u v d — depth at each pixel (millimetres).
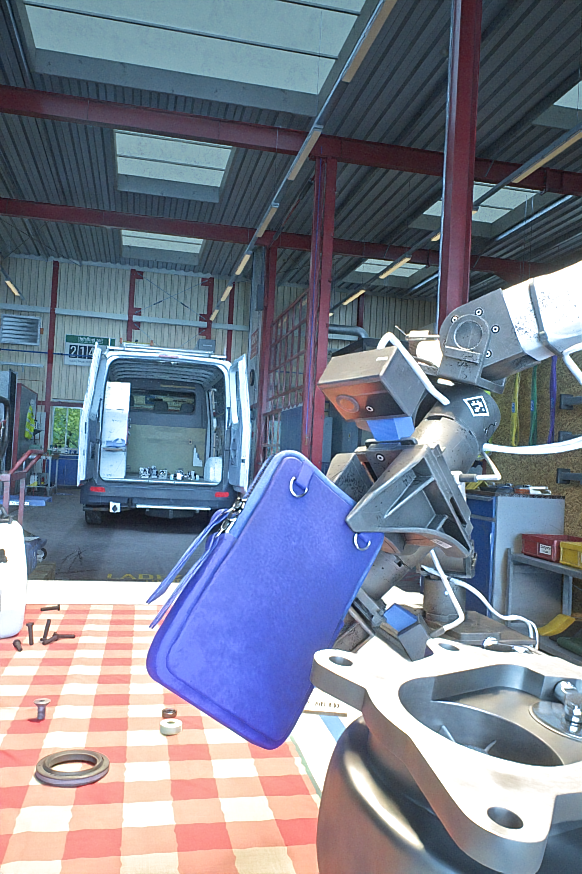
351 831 249
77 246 18244
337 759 275
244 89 10609
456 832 207
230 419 9678
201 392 12797
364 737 288
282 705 468
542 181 12061
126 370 11484
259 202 14662
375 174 12949
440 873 220
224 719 450
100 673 843
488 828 199
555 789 228
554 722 303
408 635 833
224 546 469
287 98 10744
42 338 19714
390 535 608
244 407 8694
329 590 501
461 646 349
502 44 8833
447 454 587
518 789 223
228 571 463
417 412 648
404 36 8772
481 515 4436
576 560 3653
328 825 268
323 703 769
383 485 521
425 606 1084
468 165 6452
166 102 10723
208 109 10941
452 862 222
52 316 19601
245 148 12266
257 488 492
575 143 11450
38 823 499
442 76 9704
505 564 4287
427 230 15979
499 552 4280
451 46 6485
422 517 557
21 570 979
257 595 469
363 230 16061
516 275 17325
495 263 17216
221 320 20763
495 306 601
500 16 8189
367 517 518
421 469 544
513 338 591
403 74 9704
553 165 12196
